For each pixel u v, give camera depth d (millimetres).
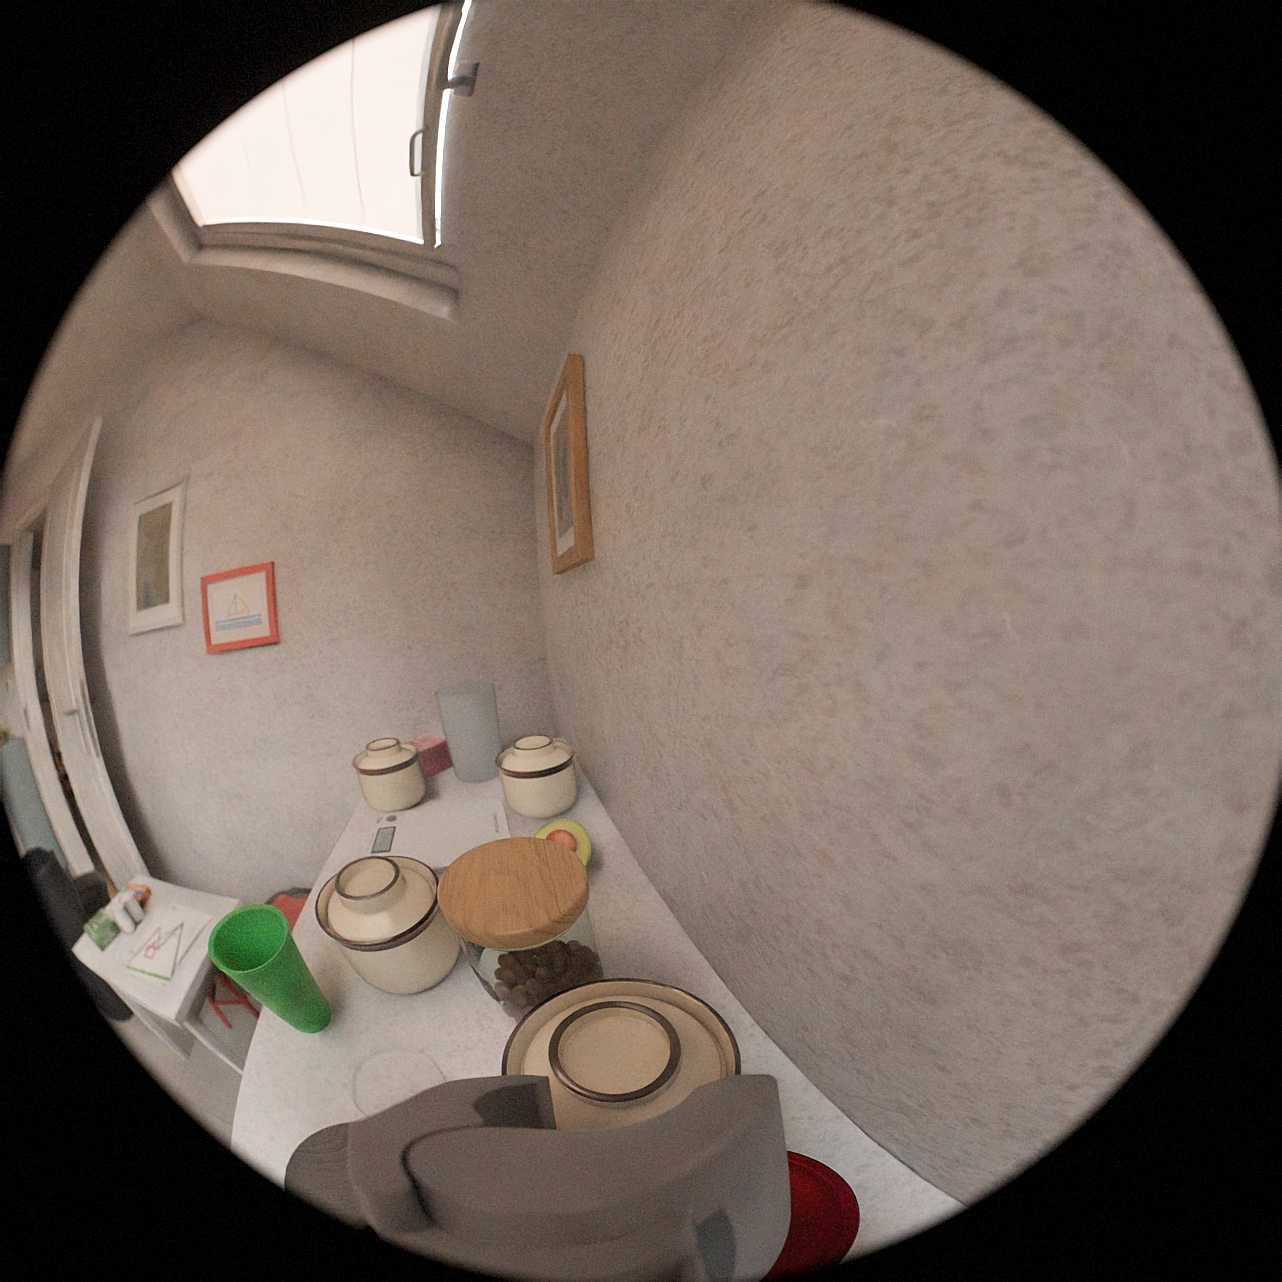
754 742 186
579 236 285
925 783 95
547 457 592
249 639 661
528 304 428
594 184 205
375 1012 152
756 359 143
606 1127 66
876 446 100
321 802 770
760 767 182
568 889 188
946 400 72
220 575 602
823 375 112
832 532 126
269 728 705
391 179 192
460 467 878
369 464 780
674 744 281
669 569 258
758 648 177
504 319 473
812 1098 95
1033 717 61
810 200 77
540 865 210
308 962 173
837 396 109
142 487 399
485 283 391
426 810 485
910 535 96
